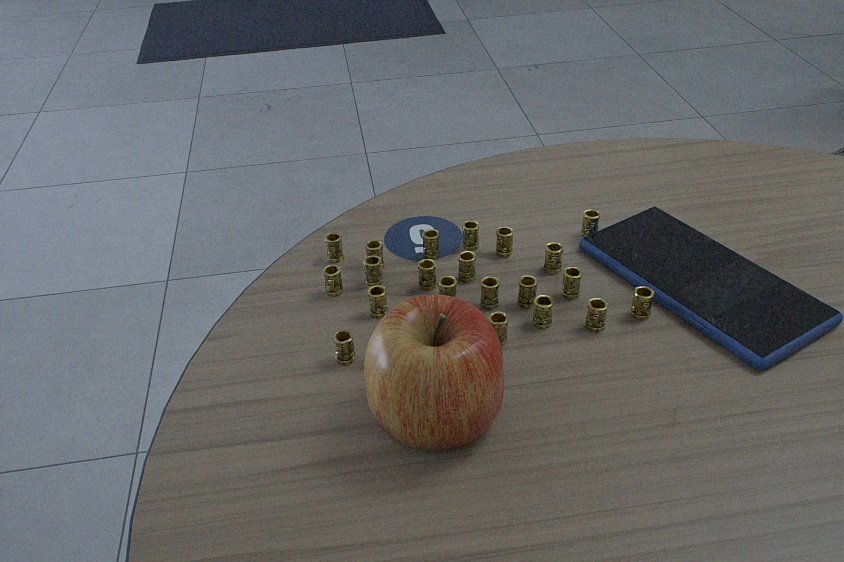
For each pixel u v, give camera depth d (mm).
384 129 3014
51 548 1575
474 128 2993
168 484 393
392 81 3381
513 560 352
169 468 401
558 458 397
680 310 475
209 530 370
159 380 1948
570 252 539
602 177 619
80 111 3244
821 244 535
